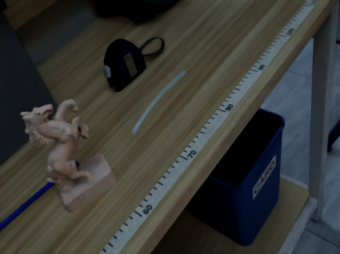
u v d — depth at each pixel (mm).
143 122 577
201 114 554
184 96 593
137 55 638
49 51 823
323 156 1068
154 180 491
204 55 656
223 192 943
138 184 493
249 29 675
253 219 1060
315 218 1281
